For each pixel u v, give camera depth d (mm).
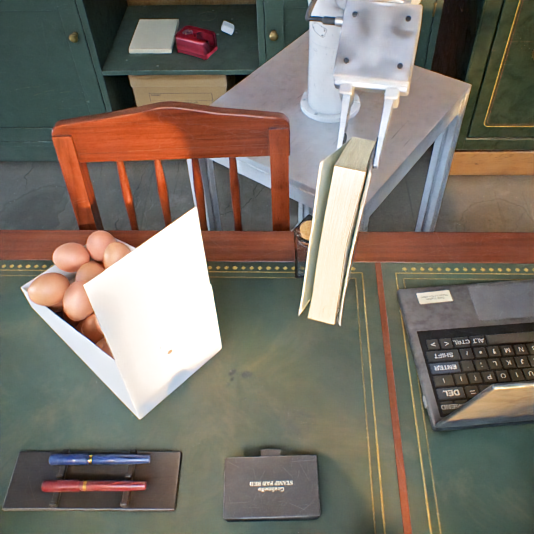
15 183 2269
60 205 2182
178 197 2194
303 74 1317
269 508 692
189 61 2029
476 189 2180
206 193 1316
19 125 2196
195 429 776
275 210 1079
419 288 899
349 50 647
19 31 1915
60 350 861
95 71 2007
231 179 1049
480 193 2166
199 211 1092
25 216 2149
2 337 879
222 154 1010
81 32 1902
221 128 978
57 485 707
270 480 714
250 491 706
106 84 2058
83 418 790
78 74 2018
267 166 1115
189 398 805
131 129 977
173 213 2139
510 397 591
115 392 801
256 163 1127
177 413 791
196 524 698
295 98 1257
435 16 1826
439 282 925
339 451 751
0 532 697
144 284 643
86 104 2117
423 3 1796
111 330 642
